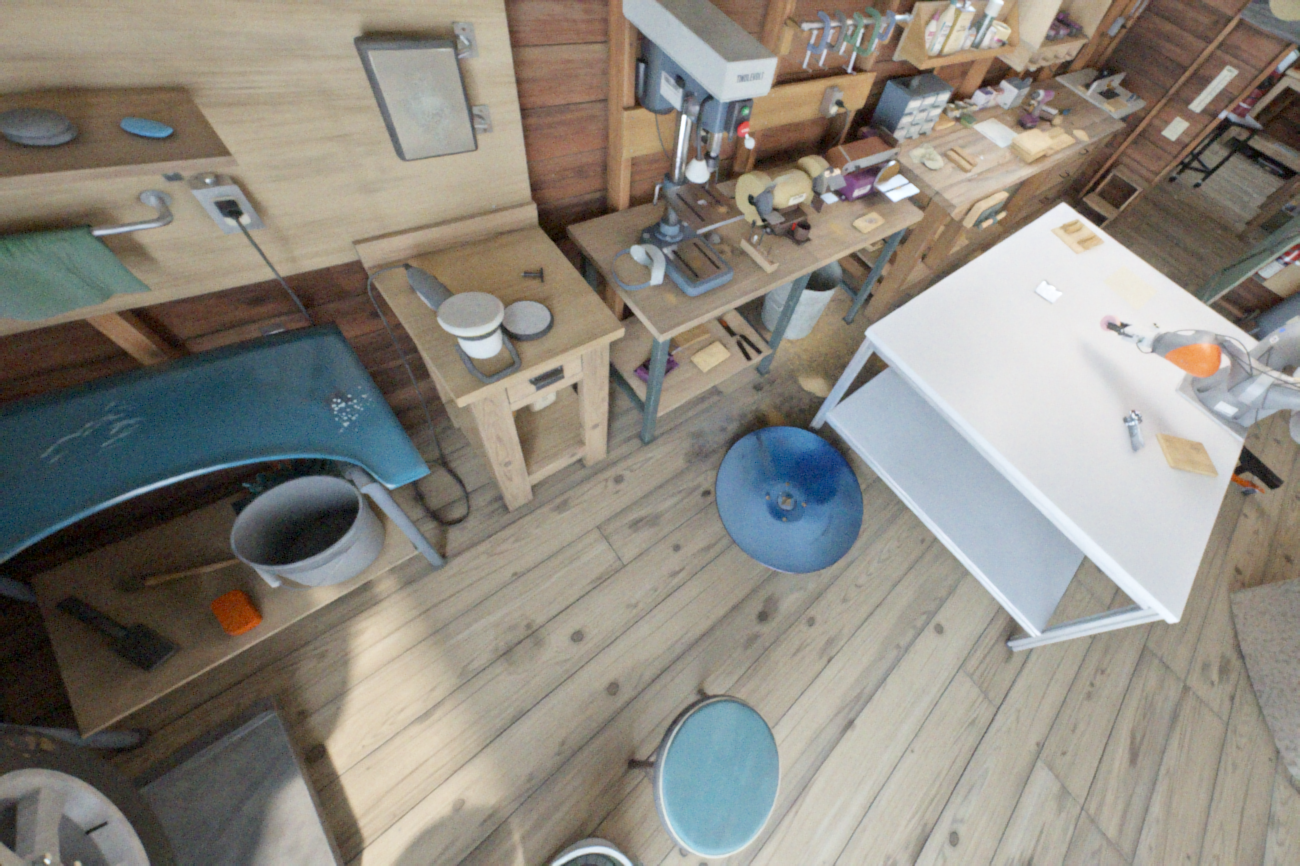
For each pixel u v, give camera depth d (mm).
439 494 1878
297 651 1542
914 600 2149
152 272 1105
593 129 1643
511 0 1250
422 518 1819
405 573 1714
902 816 1711
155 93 919
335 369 1250
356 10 1012
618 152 1691
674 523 2056
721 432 2358
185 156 863
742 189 1889
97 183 968
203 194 1034
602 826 1499
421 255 1428
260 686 1484
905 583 2182
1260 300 4338
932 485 2231
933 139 2695
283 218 1175
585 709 1636
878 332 1888
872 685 1912
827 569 2122
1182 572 1635
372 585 1673
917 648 2038
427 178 1310
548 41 1367
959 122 2920
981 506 2239
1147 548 1652
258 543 1366
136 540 1424
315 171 1149
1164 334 1953
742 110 1284
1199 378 2221
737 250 1902
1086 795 1914
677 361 2263
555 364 1382
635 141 1652
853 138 2749
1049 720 2022
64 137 813
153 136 859
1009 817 1798
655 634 1810
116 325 1146
